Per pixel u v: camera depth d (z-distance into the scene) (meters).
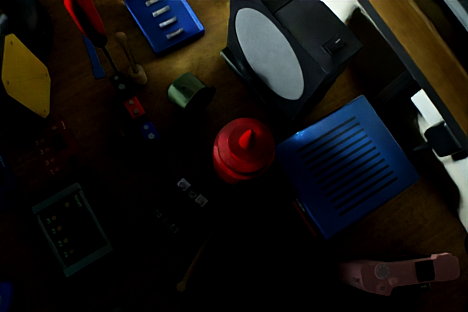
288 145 0.375
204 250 0.433
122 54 0.478
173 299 0.419
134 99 0.420
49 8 0.484
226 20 0.499
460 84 0.128
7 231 0.420
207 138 0.462
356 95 0.490
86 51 0.475
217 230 0.439
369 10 0.164
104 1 0.492
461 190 0.436
